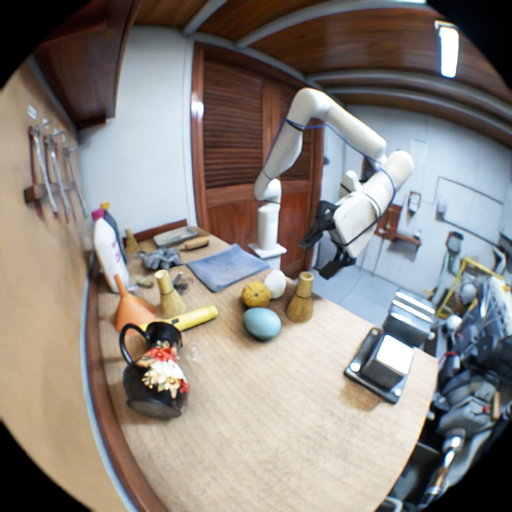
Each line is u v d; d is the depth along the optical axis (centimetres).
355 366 24.5
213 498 7.4
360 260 217.2
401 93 73.0
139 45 32.3
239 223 131.7
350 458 11.6
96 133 45.2
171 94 58.8
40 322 10.0
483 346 28.5
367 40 35.4
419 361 22.9
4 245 5.7
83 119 33.0
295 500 7.2
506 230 42.3
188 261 60.1
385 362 19.4
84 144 43.5
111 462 6.4
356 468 9.8
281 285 44.7
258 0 22.0
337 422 17.5
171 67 50.1
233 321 37.7
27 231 10.9
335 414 18.8
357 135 34.9
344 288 185.2
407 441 10.4
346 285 189.7
